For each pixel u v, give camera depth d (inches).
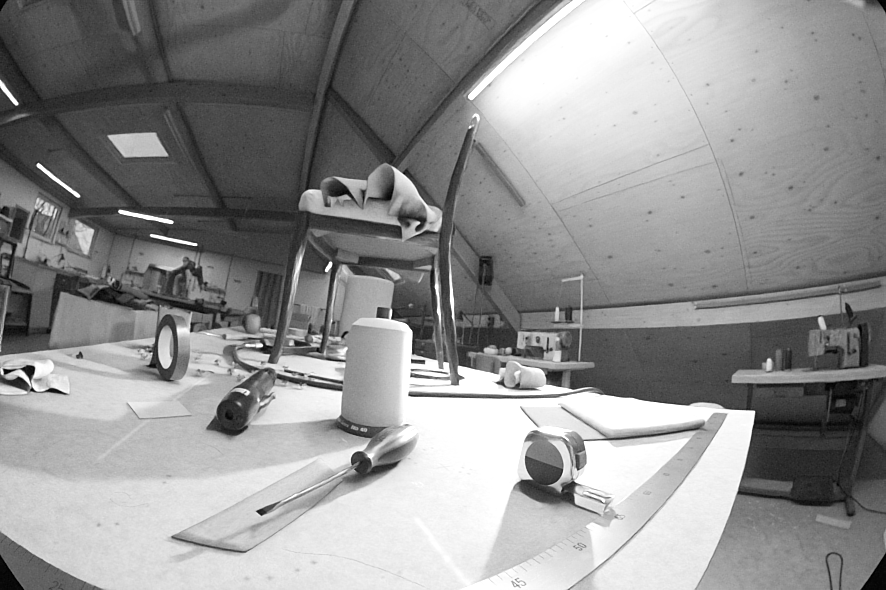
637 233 67.61
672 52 32.38
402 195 25.48
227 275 258.83
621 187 62.06
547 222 86.75
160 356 11.34
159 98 61.48
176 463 4.86
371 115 98.10
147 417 6.29
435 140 90.05
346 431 11.22
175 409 7.96
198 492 4.20
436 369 40.06
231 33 59.07
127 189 131.08
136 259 202.83
